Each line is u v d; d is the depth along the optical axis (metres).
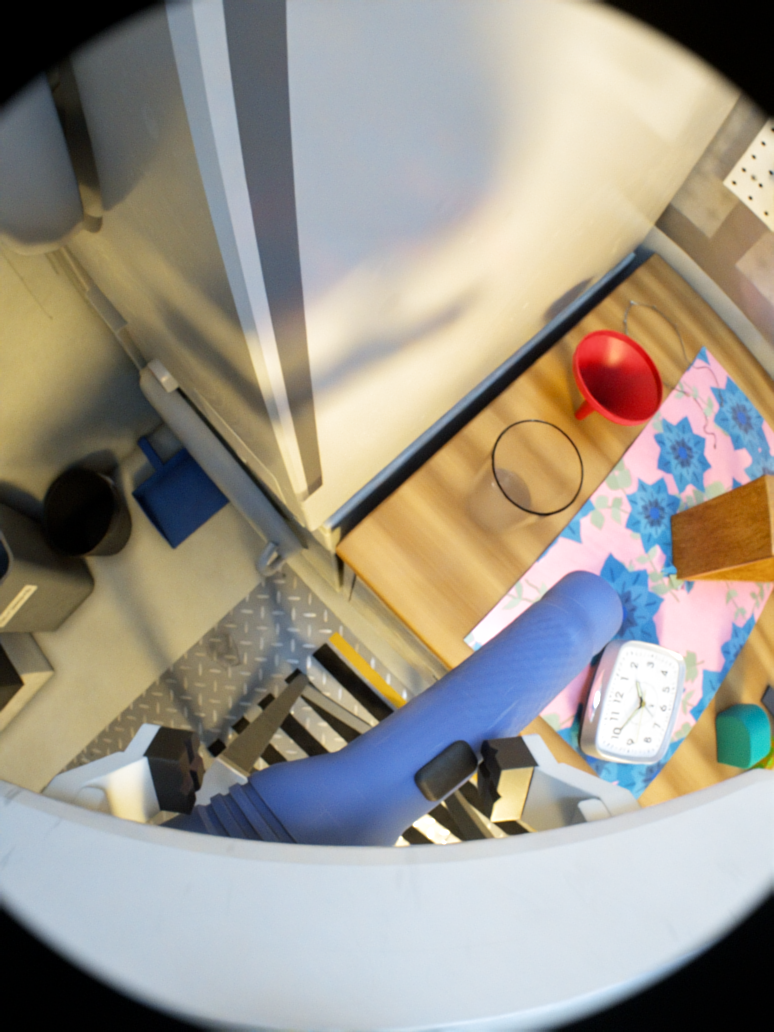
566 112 0.134
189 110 0.059
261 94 0.063
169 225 0.111
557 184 0.192
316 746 1.191
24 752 1.088
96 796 0.075
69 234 0.175
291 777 0.106
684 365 0.499
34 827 0.053
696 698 0.403
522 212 0.194
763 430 0.489
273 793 0.101
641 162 0.245
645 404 0.392
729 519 0.349
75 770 0.081
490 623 0.410
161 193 0.097
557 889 0.053
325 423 0.237
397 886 0.056
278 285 0.122
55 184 0.118
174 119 0.063
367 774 0.111
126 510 1.264
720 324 0.526
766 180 0.312
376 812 0.104
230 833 0.091
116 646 1.209
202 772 0.112
